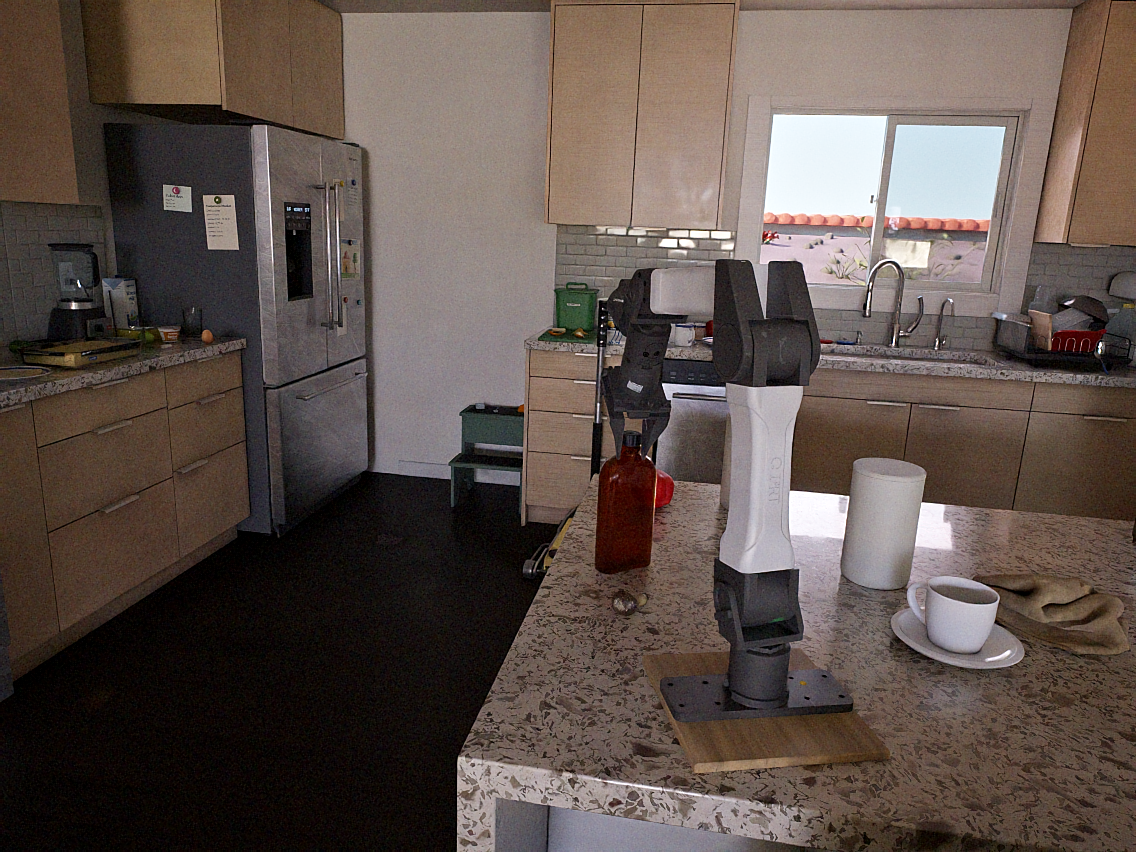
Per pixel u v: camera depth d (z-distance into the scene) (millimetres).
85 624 2736
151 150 3281
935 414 3432
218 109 3328
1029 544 1389
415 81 4096
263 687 2478
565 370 3678
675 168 3657
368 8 3973
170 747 2183
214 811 1955
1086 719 880
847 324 3985
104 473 2671
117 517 2748
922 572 1254
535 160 4080
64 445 2492
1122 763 807
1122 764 805
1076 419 3337
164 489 2983
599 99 3647
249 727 2282
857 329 3982
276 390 3431
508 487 4461
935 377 3398
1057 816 728
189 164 3266
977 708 893
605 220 3765
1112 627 1022
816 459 3567
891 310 3927
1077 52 3440
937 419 3436
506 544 3662
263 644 2727
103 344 2824
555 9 3593
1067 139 3470
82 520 2590
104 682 2472
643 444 1174
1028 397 3350
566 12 3587
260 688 2472
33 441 2373
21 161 2586
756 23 3757
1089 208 3398
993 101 3644
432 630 2864
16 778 2042
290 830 1904
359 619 2923
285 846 1855
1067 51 3541
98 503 2655
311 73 3811
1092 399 3308
